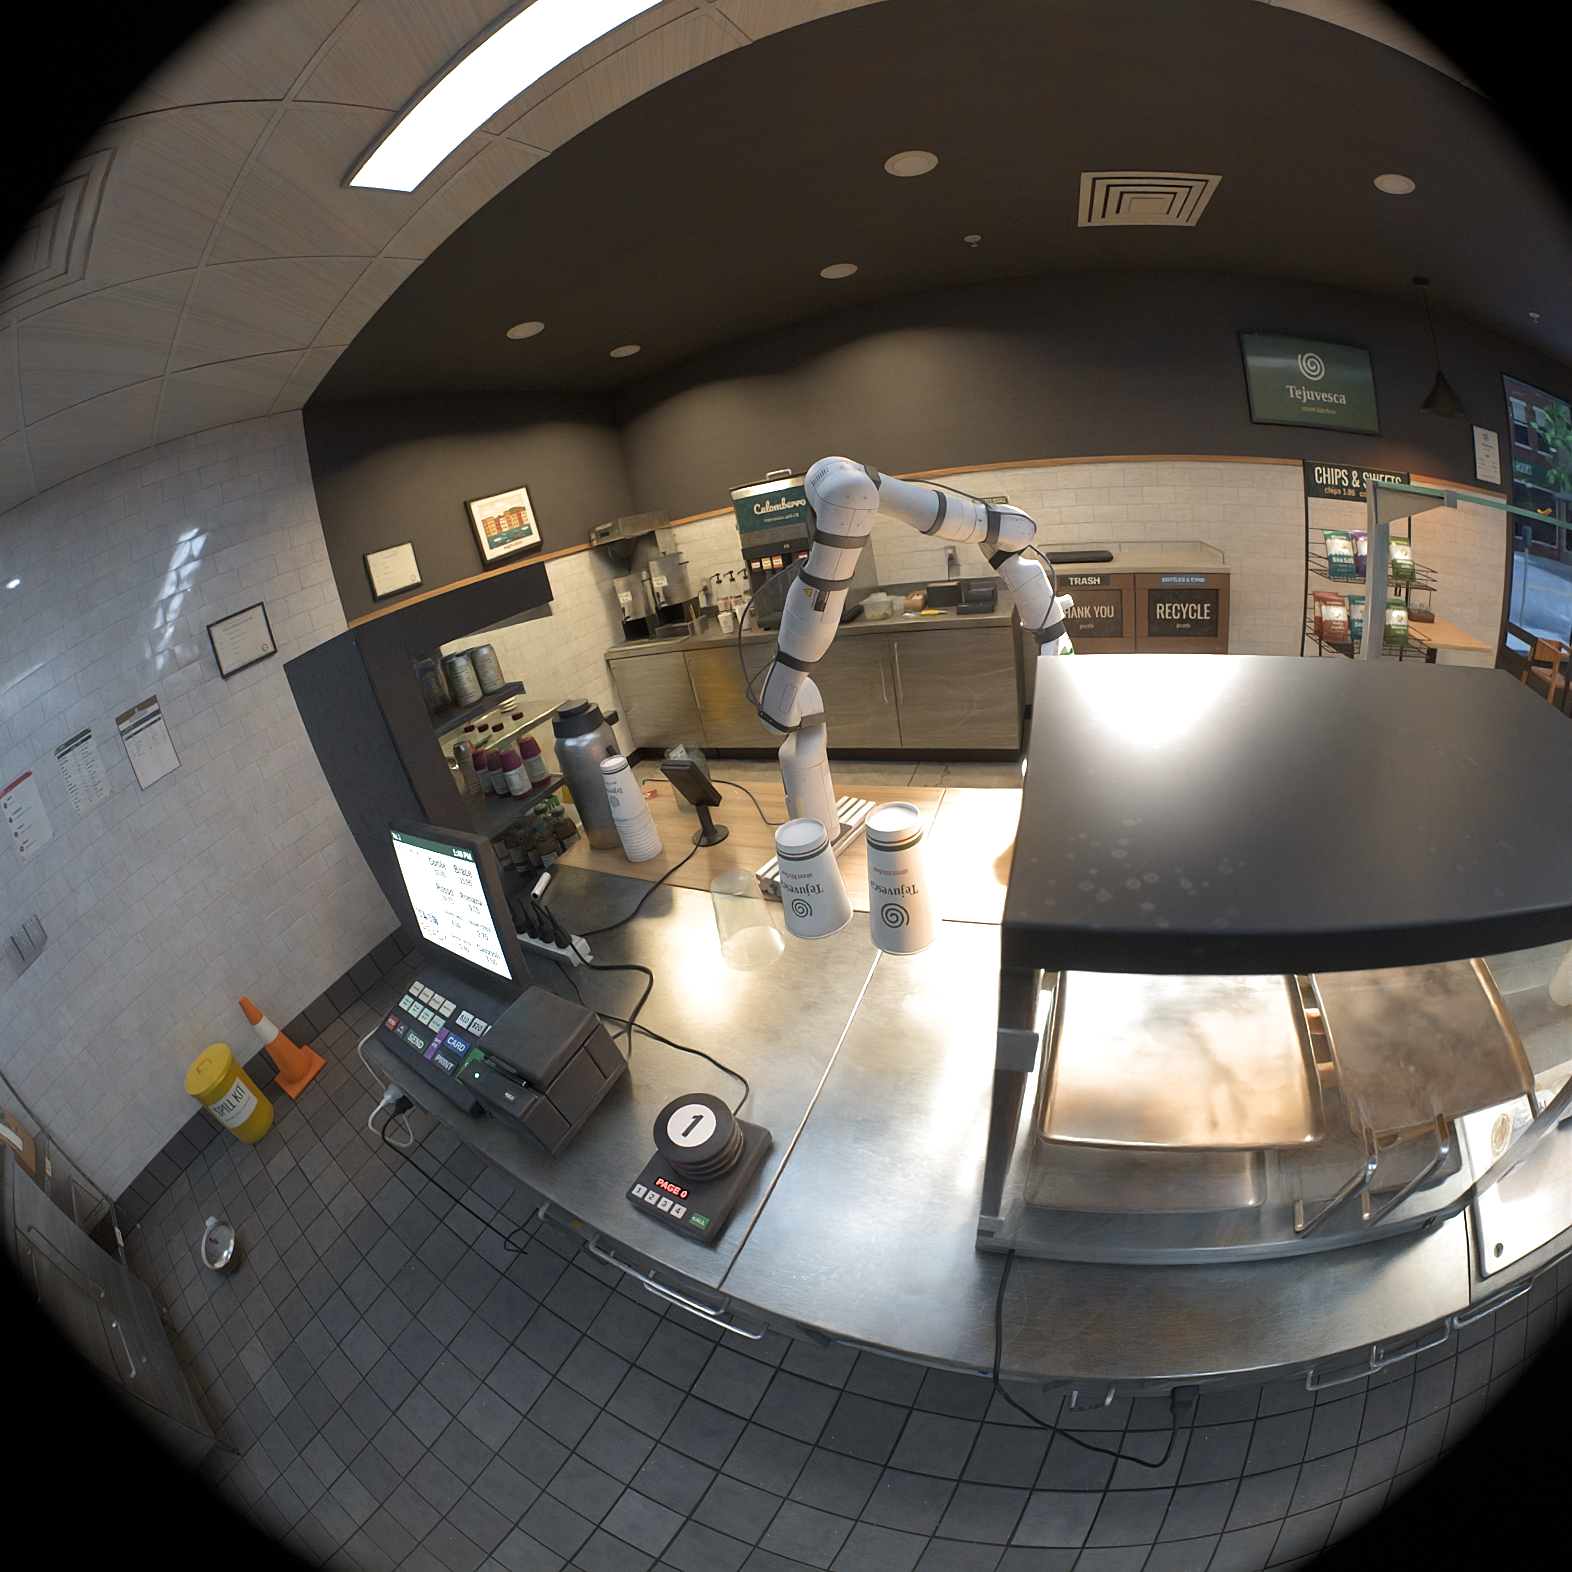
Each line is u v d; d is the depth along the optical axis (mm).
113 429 702
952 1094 643
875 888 619
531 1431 573
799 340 3038
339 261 885
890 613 3054
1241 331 1979
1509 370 956
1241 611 2735
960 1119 607
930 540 3358
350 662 955
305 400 1622
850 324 2883
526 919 1028
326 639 2039
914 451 3137
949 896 1004
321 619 2003
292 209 543
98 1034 798
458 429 2561
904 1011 789
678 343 2950
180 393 890
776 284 2310
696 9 456
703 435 3575
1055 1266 403
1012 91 789
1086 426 2674
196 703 1446
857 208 1585
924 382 2911
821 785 1108
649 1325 902
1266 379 2048
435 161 677
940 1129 600
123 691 1105
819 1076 711
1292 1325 219
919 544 3396
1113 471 2730
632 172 1091
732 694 3564
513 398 2872
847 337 2931
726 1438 621
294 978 1815
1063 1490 370
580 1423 623
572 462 3409
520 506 3036
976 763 3212
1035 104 836
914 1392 695
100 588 936
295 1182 1132
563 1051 652
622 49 536
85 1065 678
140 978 1078
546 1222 774
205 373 913
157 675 1258
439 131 574
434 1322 810
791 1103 677
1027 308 2468
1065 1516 302
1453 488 1657
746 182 1297
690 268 1927
